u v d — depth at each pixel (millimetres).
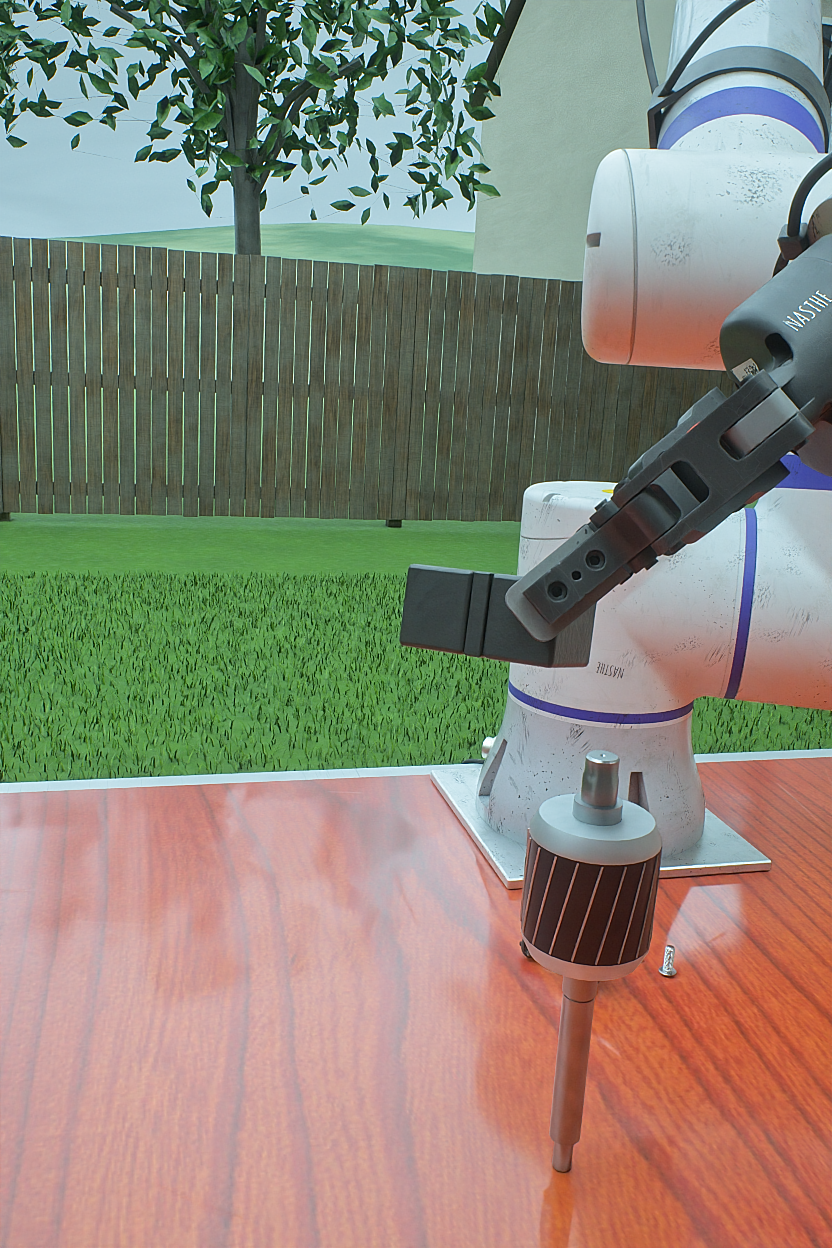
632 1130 601
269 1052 649
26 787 1007
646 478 344
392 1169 562
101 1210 525
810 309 369
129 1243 507
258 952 753
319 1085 622
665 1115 615
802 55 585
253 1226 521
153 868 863
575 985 538
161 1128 581
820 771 1157
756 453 336
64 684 4140
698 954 784
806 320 368
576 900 504
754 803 1062
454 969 747
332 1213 531
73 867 857
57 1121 582
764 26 589
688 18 634
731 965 772
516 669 940
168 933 771
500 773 947
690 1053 671
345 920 802
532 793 915
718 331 513
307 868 878
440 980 733
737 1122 612
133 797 992
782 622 846
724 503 340
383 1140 582
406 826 965
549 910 513
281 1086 620
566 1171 568
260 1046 654
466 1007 704
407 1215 533
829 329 365
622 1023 697
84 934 763
